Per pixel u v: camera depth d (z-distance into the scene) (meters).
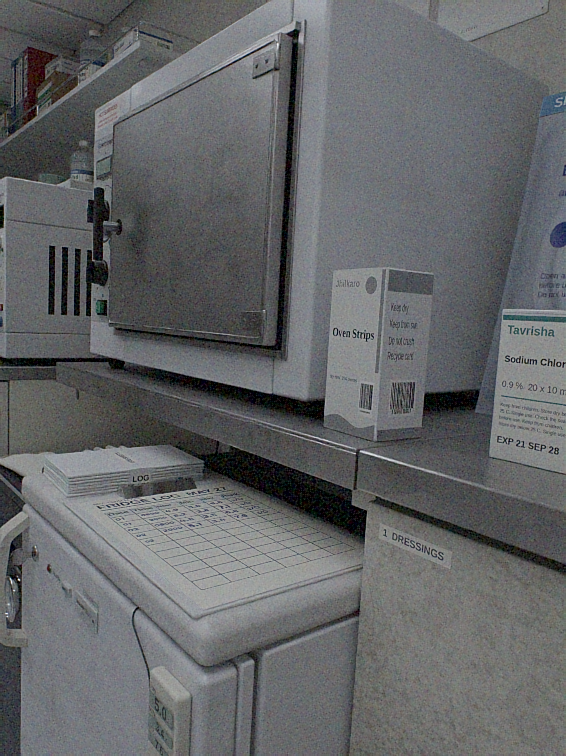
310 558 0.580
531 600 0.414
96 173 1.070
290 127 0.650
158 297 0.852
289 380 0.663
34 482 0.795
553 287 0.710
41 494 0.758
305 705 0.526
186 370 0.843
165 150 0.825
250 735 0.490
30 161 2.720
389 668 0.518
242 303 0.689
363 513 0.718
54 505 0.719
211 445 1.703
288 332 0.661
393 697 0.515
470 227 0.787
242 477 0.846
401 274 0.546
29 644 0.816
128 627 0.557
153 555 0.566
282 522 0.677
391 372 0.554
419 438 0.585
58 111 1.991
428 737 0.487
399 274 0.545
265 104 0.646
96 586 0.617
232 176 0.698
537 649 0.412
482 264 0.814
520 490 0.417
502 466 0.486
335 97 0.619
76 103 1.902
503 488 0.419
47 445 1.414
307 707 0.528
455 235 0.770
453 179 0.754
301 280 0.643
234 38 0.730
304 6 0.628
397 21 0.661
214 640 0.453
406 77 0.680
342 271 0.587
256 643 0.480
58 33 2.341
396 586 0.510
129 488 0.741
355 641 0.558
